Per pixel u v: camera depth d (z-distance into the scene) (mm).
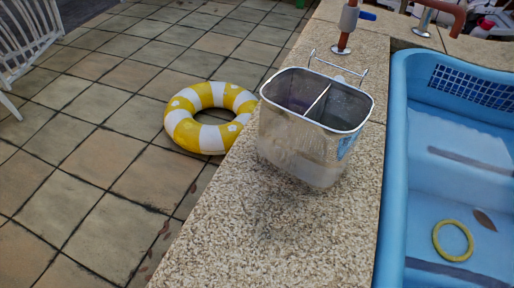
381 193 516
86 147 1619
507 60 932
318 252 419
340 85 471
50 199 1360
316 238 434
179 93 1746
